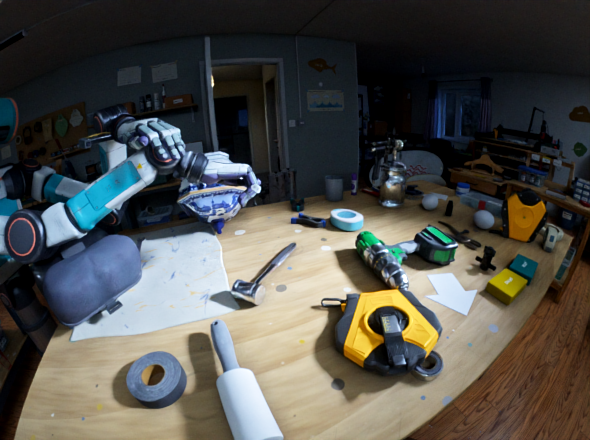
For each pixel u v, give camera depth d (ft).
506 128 9.875
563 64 4.453
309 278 1.664
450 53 8.449
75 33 3.731
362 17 6.236
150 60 6.654
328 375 0.937
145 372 0.856
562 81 5.526
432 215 2.555
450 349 0.940
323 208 2.976
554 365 2.126
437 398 0.716
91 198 1.045
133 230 2.646
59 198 1.663
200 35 6.947
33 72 4.356
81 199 1.013
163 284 1.626
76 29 3.570
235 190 2.164
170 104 6.982
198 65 7.383
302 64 8.665
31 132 5.430
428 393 0.752
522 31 3.935
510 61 6.942
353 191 3.396
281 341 1.151
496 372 2.654
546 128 7.390
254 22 6.594
